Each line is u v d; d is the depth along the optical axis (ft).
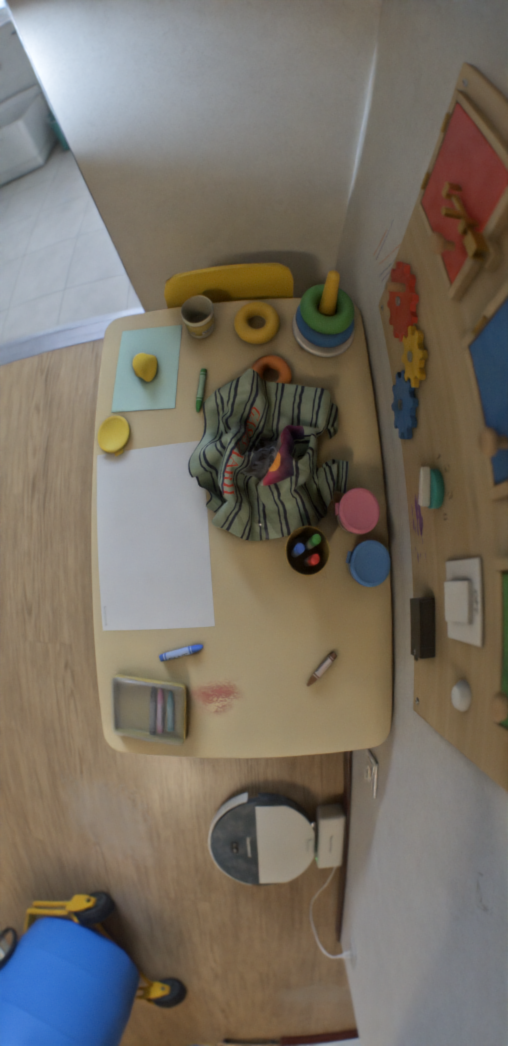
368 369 2.309
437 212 0.979
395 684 2.164
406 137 1.122
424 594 1.626
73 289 4.215
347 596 2.179
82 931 2.924
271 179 2.094
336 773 3.544
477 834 0.995
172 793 3.572
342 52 1.043
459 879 1.027
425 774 1.579
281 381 2.236
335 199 2.263
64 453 3.974
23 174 4.648
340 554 2.204
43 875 3.449
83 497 3.914
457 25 0.395
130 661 2.181
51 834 3.526
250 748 2.108
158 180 2.011
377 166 1.558
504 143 0.527
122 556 2.243
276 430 2.254
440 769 1.418
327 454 2.263
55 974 2.029
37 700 3.711
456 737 1.219
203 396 2.324
